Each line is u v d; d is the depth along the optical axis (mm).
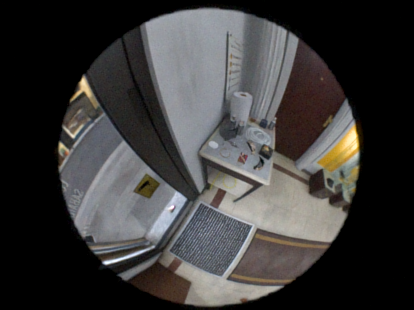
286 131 1107
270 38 211
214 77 357
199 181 851
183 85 242
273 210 962
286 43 243
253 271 501
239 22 171
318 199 872
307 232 627
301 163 1163
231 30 199
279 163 1363
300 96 636
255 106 763
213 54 251
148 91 174
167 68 159
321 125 644
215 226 922
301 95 618
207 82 336
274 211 952
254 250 690
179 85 229
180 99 266
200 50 192
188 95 287
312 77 368
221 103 572
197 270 573
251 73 723
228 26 165
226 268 581
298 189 1065
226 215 992
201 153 522
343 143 437
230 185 867
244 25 216
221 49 263
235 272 532
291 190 1078
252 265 562
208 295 309
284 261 477
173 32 86
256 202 1057
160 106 236
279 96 738
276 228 811
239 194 813
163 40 91
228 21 136
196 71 248
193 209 1048
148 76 147
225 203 1082
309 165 1070
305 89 531
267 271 453
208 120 517
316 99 504
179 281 405
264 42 267
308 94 544
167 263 599
